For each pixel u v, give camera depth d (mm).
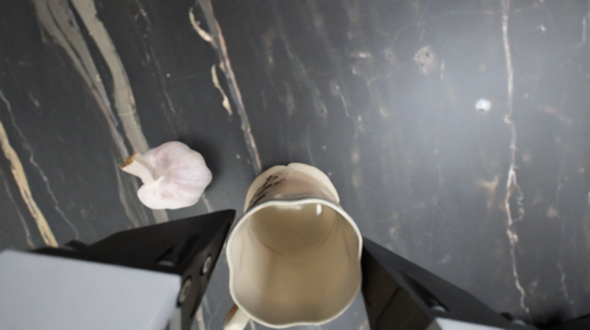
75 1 165
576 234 191
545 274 195
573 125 180
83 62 170
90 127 176
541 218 189
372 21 169
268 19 168
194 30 168
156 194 143
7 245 186
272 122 177
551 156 183
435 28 170
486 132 180
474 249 192
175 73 171
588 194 187
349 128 178
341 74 173
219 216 100
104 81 172
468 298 71
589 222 190
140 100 174
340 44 170
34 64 170
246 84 173
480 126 179
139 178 181
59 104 173
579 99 178
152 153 148
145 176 125
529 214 189
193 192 150
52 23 166
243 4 166
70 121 175
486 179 184
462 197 186
